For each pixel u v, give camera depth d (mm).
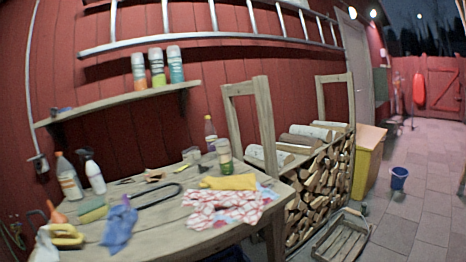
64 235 237
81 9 491
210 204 429
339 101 1718
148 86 781
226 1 932
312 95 1434
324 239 968
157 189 609
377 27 2886
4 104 251
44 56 420
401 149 1902
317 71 1453
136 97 600
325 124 1286
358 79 2075
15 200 276
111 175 710
